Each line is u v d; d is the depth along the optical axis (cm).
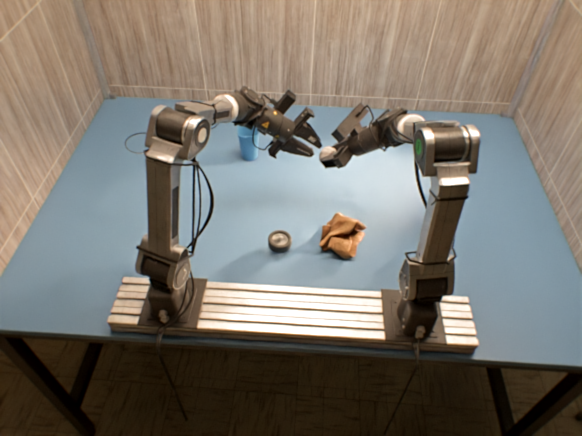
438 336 98.3
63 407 139.6
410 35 142.5
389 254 118.8
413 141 81.2
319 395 171.0
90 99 153.6
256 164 141.5
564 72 128.5
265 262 116.6
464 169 77.1
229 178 137.2
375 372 177.2
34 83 122.2
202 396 170.1
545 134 136.9
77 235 121.6
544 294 111.3
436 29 140.7
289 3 137.6
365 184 136.2
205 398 169.6
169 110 82.8
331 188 134.9
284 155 144.6
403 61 148.9
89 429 156.1
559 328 105.2
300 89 158.6
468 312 103.0
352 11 138.2
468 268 116.2
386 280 113.4
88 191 132.7
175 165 81.5
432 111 161.5
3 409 166.1
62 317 105.3
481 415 166.9
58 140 135.4
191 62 153.6
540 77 141.8
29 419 163.9
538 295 111.1
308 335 99.0
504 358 100.1
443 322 100.6
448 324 100.9
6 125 111.9
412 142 87.9
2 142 110.8
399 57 147.9
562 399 114.2
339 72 153.0
